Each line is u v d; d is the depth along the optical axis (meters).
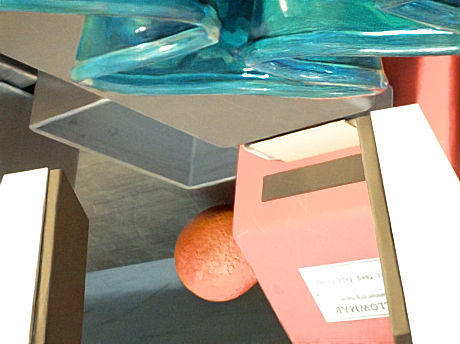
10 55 0.429
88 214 0.945
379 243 0.113
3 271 0.121
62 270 0.124
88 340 1.300
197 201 0.877
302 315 0.542
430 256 0.110
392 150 0.121
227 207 0.854
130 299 1.263
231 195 0.853
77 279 0.130
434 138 0.121
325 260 0.511
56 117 0.550
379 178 0.119
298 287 0.532
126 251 1.069
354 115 0.468
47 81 0.567
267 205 0.527
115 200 0.895
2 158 0.645
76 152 0.689
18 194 0.130
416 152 0.120
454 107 0.464
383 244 0.113
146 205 0.902
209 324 1.148
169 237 1.000
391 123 0.124
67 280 0.126
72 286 0.127
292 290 0.536
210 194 0.855
